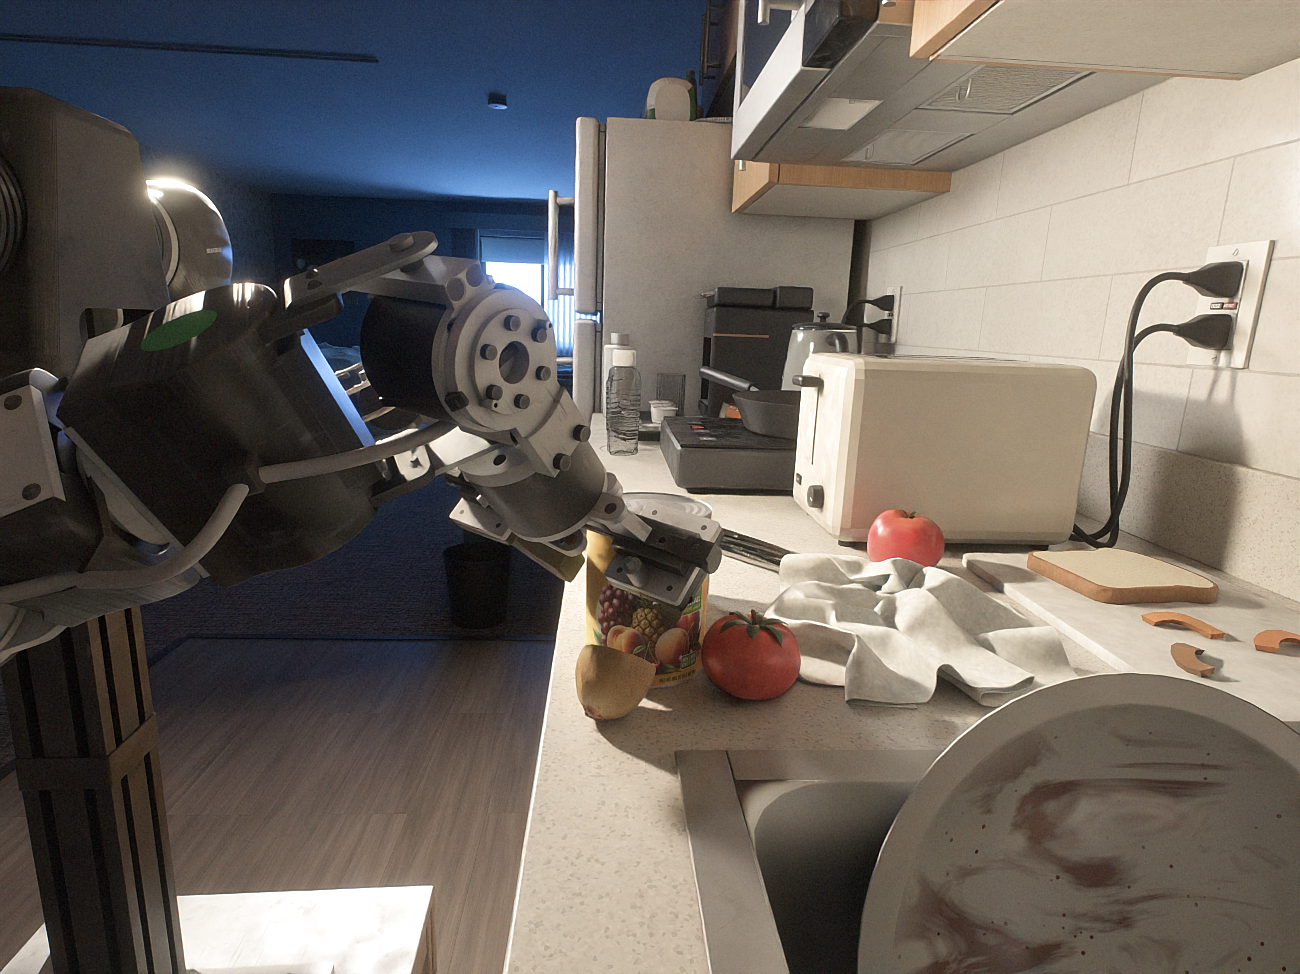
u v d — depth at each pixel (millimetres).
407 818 1690
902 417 690
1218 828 351
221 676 2310
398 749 1956
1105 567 626
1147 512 795
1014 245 1090
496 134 6081
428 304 265
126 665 550
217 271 634
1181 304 771
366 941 785
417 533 3901
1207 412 734
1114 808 349
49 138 423
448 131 6041
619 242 1666
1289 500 630
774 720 404
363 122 5855
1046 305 1007
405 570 3330
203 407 238
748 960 248
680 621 431
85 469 247
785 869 347
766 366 1565
